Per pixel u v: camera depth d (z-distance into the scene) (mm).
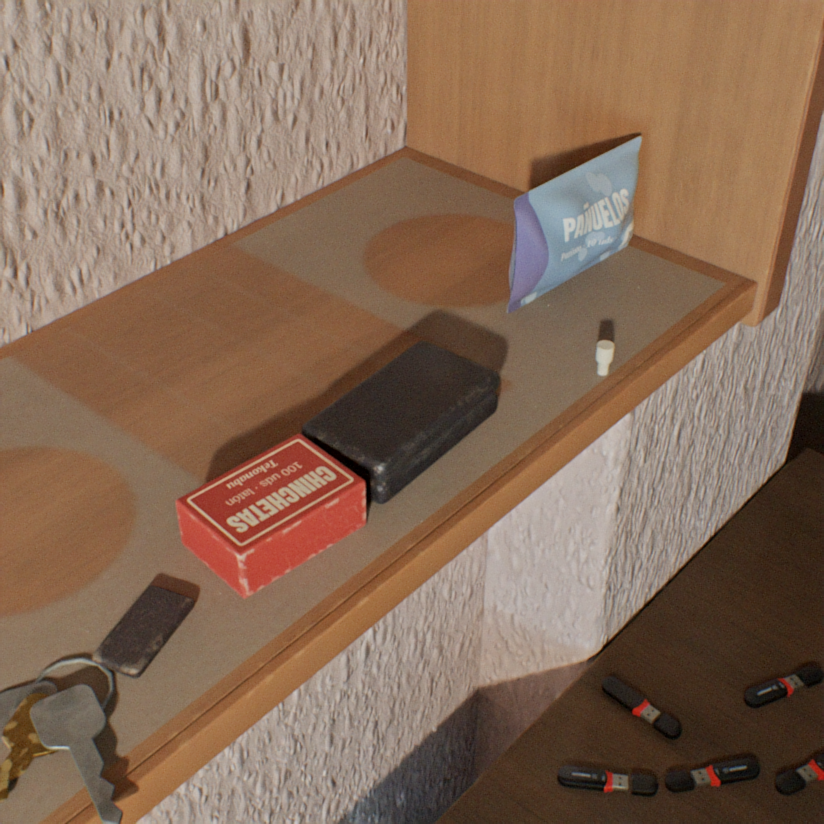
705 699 1043
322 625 453
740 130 611
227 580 468
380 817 1184
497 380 541
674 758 995
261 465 489
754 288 644
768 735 1014
